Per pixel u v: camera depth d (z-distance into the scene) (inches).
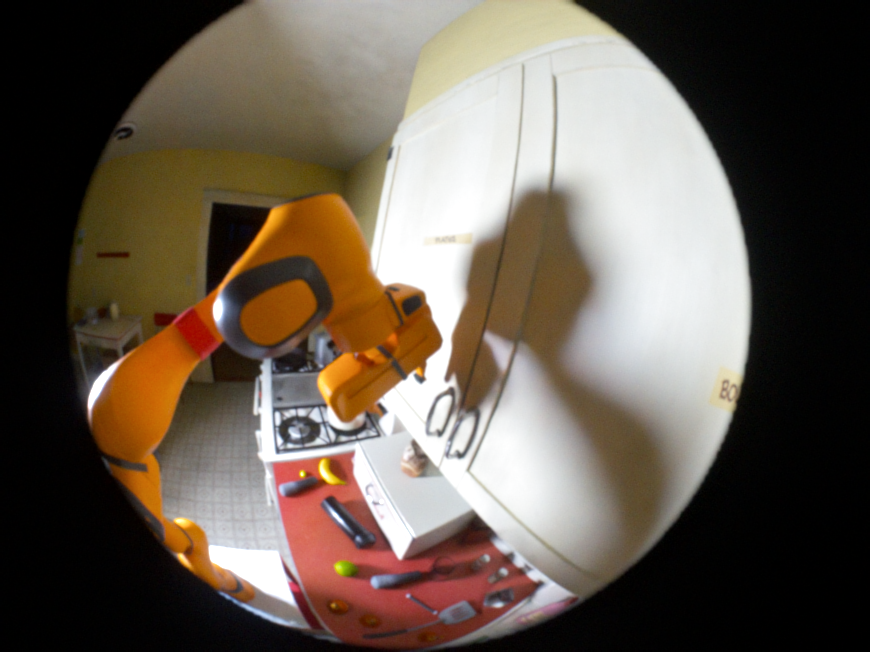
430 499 22.70
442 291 17.18
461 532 23.88
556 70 7.84
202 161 63.14
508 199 11.90
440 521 19.74
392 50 24.31
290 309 7.47
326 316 8.80
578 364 8.70
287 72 28.73
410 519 19.68
